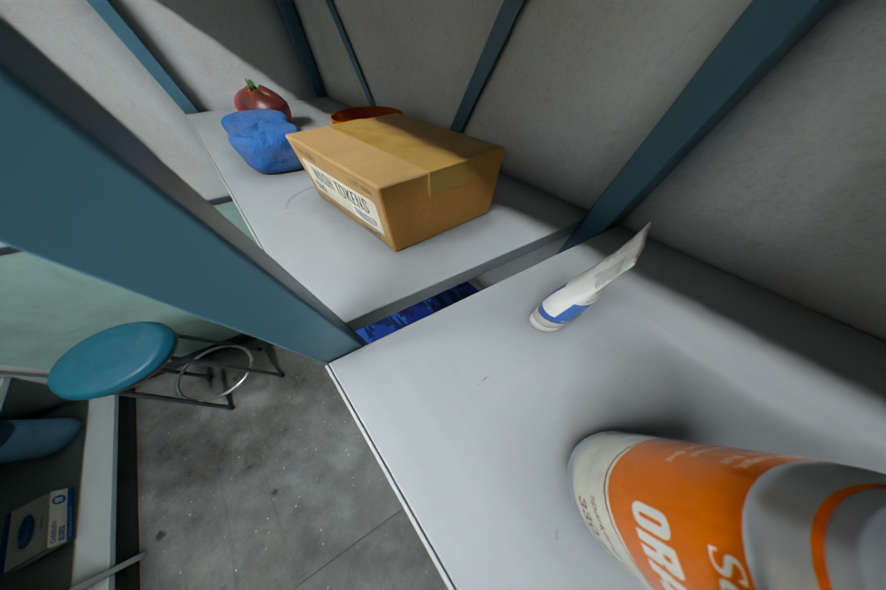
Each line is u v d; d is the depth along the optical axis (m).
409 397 0.158
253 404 1.225
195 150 0.669
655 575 0.073
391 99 0.475
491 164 0.228
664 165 0.197
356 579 0.848
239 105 0.448
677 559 0.065
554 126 0.274
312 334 0.131
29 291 0.736
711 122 0.171
